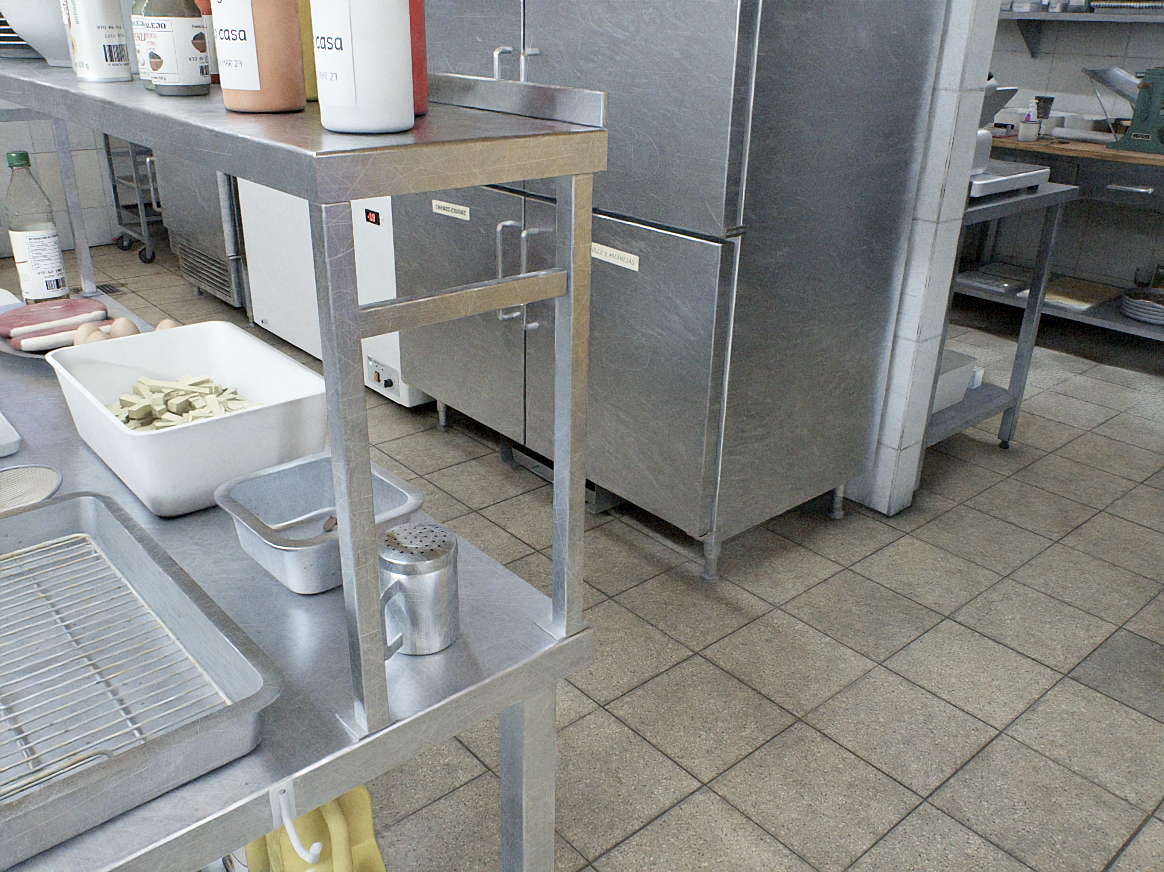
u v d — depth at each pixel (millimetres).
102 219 5808
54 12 1090
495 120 731
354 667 724
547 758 926
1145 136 3982
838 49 2148
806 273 2339
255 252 4152
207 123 677
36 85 971
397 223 3099
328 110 638
